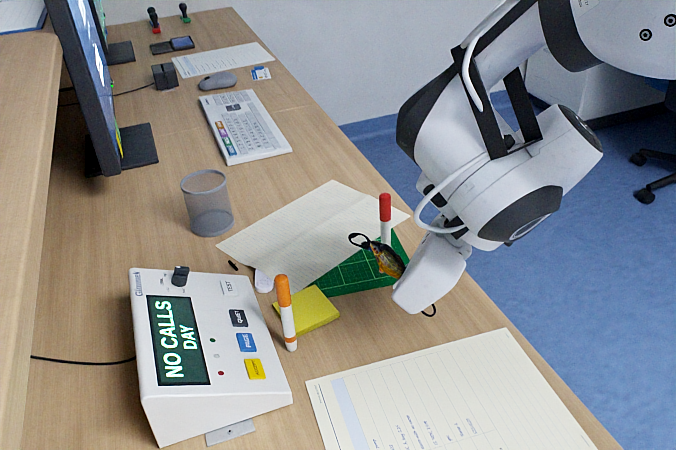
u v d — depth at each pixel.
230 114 1.455
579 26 0.430
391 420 0.705
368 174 1.203
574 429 0.679
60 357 0.830
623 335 1.779
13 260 0.438
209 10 2.389
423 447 0.673
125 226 1.099
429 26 2.790
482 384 0.741
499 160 0.540
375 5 2.640
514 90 0.568
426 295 0.672
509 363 0.766
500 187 0.536
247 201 1.145
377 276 0.929
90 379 0.792
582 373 1.671
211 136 1.400
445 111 0.555
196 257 1.005
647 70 0.411
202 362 0.713
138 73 1.807
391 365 0.776
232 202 1.146
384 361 0.783
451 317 0.846
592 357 1.716
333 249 0.994
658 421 1.526
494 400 0.720
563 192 0.617
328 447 0.680
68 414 0.746
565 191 0.618
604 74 2.709
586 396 1.605
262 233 1.051
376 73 2.825
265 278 0.931
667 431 1.501
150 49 2.002
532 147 0.557
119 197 1.190
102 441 0.710
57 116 1.563
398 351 0.799
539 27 0.460
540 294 1.952
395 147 2.888
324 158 1.272
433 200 0.679
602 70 2.692
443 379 0.752
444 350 0.792
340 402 0.732
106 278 0.973
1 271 0.428
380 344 0.812
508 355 0.778
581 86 2.719
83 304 0.922
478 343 0.799
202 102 1.531
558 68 2.839
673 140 2.767
